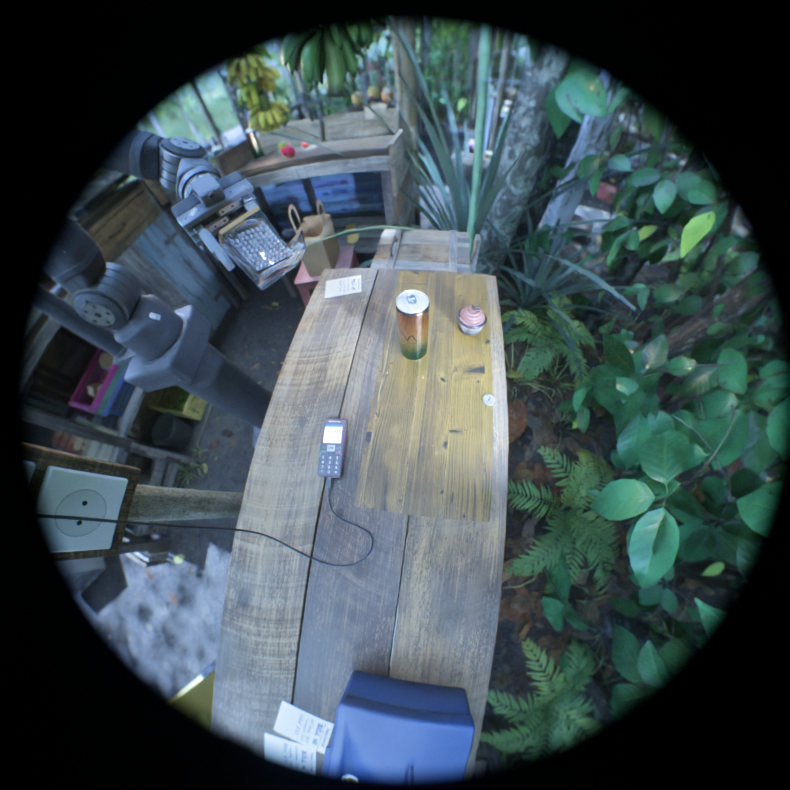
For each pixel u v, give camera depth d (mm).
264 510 395
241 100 889
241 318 1659
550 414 1235
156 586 923
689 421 505
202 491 350
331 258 1083
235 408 788
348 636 308
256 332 1584
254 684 266
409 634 307
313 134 913
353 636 308
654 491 416
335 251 1138
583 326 1335
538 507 951
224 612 318
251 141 822
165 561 966
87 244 249
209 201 223
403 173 1040
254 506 398
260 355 1497
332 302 584
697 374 460
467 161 1363
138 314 395
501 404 453
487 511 379
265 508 396
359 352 517
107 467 174
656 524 370
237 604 326
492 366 487
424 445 430
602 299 1192
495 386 469
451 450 424
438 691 253
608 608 818
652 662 281
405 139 1055
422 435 438
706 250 678
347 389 483
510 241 1256
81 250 239
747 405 362
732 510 427
